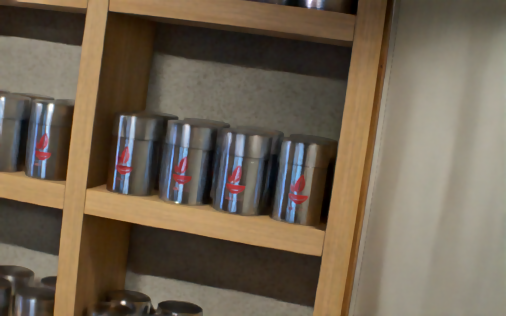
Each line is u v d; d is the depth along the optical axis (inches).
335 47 49.62
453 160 45.61
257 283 51.73
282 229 42.75
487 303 46.43
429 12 44.73
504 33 43.89
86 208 44.78
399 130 45.72
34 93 53.66
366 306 47.02
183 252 52.51
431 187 45.80
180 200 44.06
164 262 52.81
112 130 45.12
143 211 44.15
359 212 45.19
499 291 46.06
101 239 48.15
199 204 44.45
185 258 52.51
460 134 45.32
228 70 51.01
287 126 50.57
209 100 51.39
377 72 44.38
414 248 45.92
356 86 41.40
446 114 45.46
